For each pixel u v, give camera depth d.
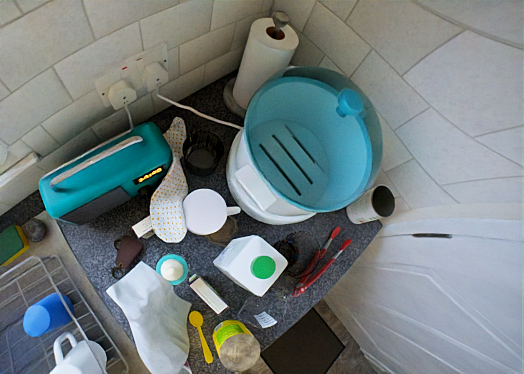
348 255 0.507
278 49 0.430
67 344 0.406
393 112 0.397
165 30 0.408
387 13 0.311
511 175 0.296
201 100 0.656
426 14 0.275
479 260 0.393
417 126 0.362
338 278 0.484
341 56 0.447
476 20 0.249
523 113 0.261
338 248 0.514
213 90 0.670
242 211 0.547
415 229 0.463
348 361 1.083
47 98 0.357
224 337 0.363
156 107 0.604
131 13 0.333
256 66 0.491
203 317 0.450
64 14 0.262
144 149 0.429
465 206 0.360
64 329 0.418
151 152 0.428
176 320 0.412
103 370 0.318
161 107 0.619
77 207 0.400
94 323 0.431
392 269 0.606
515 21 0.235
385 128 0.433
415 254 0.502
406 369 0.841
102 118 0.501
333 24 0.417
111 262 0.488
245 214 0.545
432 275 0.497
